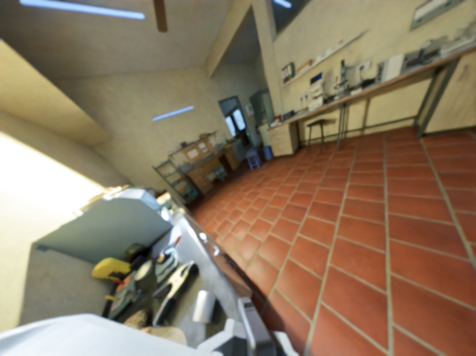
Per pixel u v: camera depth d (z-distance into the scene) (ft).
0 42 1.845
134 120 7.246
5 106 2.656
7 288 0.929
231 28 6.819
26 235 1.278
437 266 1.889
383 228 2.599
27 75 2.365
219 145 11.689
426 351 1.435
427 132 4.004
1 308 0.846
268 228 4.026
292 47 5.804
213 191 9.556
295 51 5.825
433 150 3.589
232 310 0.773
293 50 5.848
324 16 4.684
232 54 10.274
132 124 7.210
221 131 11.789
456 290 1.659
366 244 2.508
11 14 3.290
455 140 3.527
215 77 10.522
